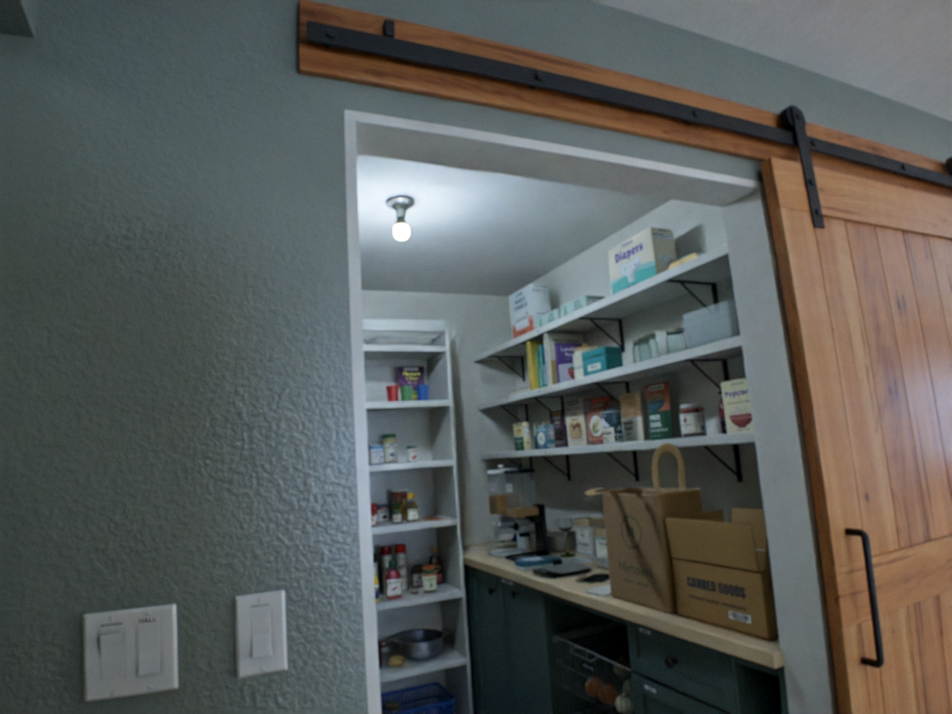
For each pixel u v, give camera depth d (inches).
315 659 33.99
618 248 99.52
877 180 65.13
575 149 48.65
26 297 31.36
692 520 66.05
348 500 36.43
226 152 37.20
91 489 31.05
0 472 29.48
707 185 55.83
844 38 59.35
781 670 54.26
